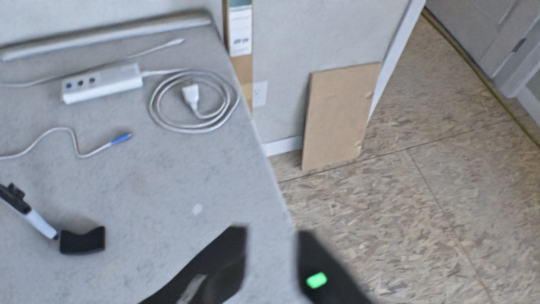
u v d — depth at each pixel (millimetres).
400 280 1284
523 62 1726
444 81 1888
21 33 739
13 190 420
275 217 580
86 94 657
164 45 759
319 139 1396
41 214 539
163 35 784
